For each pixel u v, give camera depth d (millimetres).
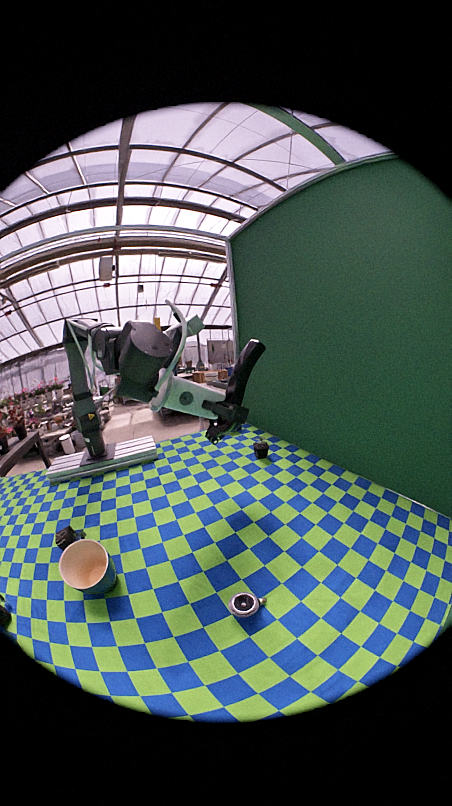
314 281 351
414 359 202
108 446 536
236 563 214
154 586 166
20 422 716
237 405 313
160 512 330
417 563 88
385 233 123
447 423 150
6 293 1167
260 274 503
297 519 287
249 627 105
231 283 631
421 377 196
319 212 215
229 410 256
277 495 363
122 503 346
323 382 431
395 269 159
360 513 255
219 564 214
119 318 4278
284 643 71
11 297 1397
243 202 1537
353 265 239
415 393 215
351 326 314
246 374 323
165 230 429
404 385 236
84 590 95
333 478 382
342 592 120
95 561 172
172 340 243
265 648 69
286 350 519
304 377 485
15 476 342
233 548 244
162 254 2062
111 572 143
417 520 166
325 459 467
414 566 87
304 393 498
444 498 137
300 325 445
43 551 151
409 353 209
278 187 853
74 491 358
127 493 382
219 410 260
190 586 174
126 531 269
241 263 561
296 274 387
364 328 287
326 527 251
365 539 194
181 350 195
